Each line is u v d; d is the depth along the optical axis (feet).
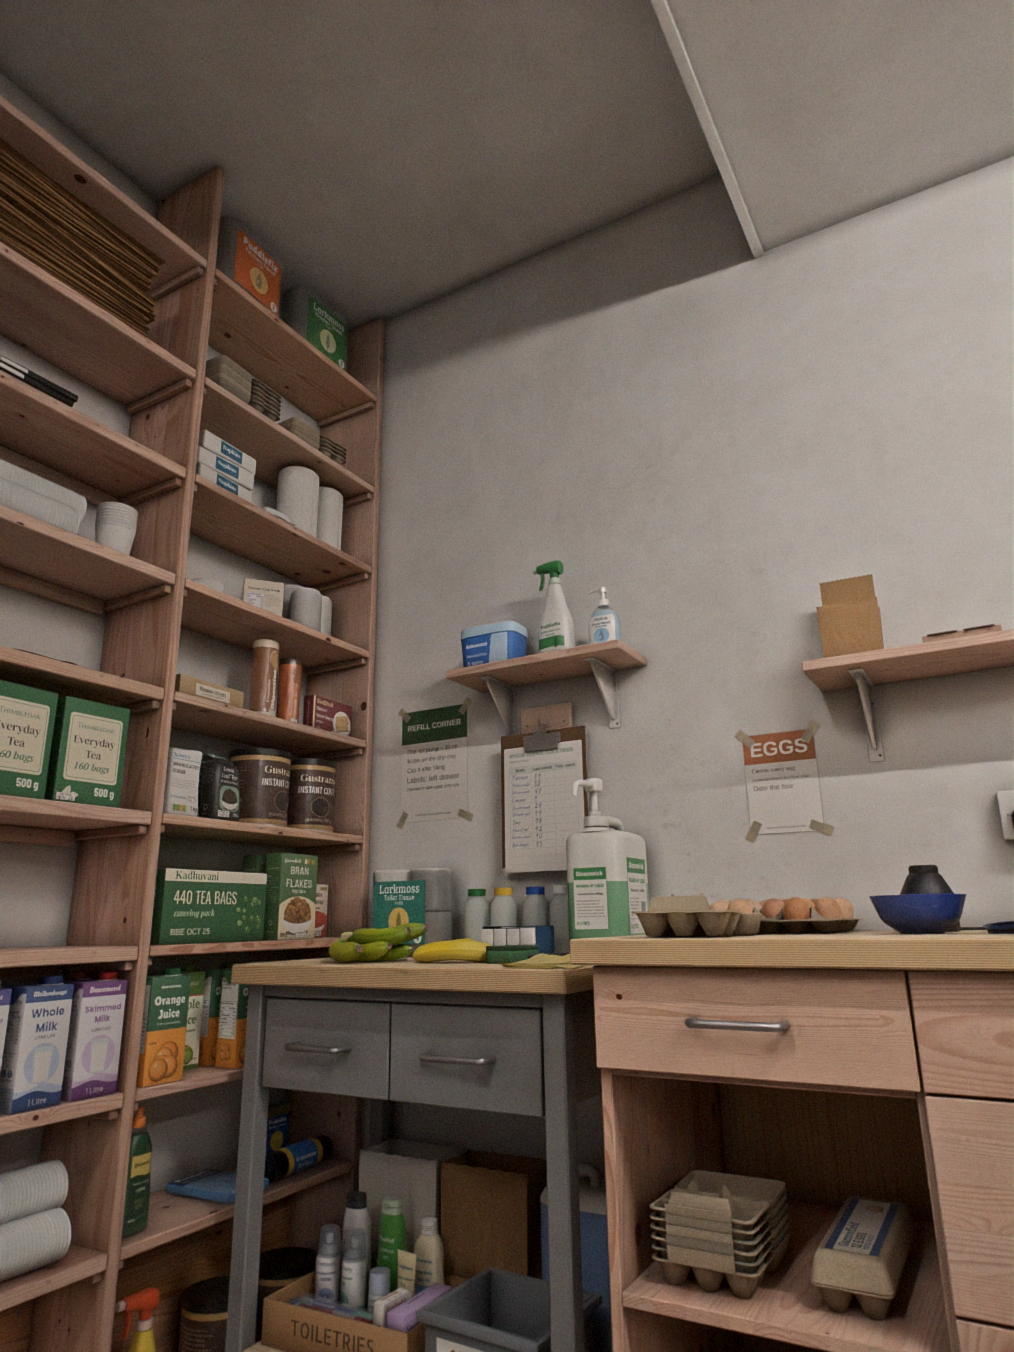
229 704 6.490
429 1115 6.616
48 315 5.845
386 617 8.045
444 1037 4.998
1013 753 5.211
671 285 7.293
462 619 7.586
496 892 6.435
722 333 6.930
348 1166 6.700
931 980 3.587
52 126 6.683
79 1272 4.778
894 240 6.373
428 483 8.175
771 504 6.375
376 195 7.477
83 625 6.261
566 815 6.470
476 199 7.534
